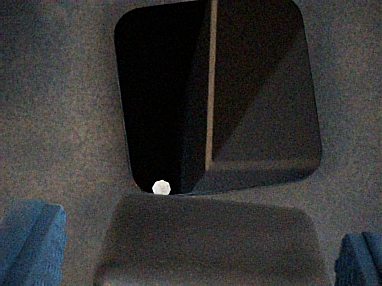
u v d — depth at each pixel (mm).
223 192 380
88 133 385
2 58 387
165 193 136
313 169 376
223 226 123
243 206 132
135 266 109
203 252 114
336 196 388
